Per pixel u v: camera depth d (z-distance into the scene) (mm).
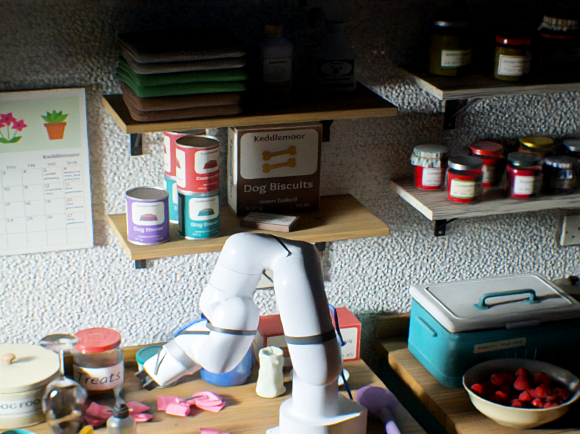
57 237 2493
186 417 2475
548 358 2641
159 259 2599
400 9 2503
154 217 2339
